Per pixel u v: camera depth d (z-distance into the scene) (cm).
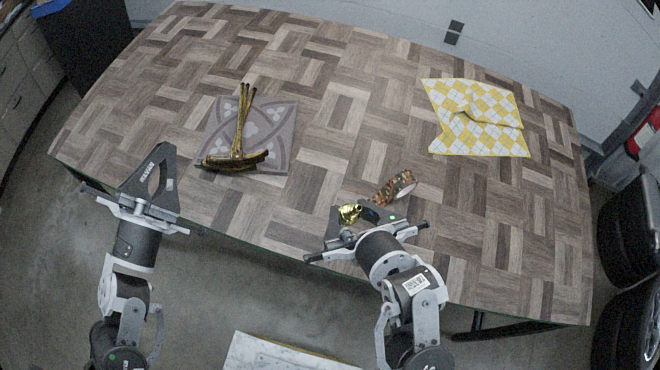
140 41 85.0
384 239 36.9
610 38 84.3
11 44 97.9
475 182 67.9
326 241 40.4
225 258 135.0
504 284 56.9
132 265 29.9
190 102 73.0
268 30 88.2
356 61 83.5
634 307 92.7
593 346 114.4
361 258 37.3
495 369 116.3
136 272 126.9
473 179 68.2
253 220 60.1
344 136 70.9
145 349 110.8
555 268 58.8
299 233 59.6
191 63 79.8
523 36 109.6
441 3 112.3
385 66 83.5
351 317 127.1
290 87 77.0
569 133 79.8
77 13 94.7
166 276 128.1
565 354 117.2
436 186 66.6
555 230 63.4
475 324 107.5
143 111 71.0
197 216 59.5
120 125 68.6
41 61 139.7
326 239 40.6
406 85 80.5
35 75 138.5
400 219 42.8
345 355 119.2
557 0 86.7
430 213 63.5
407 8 119.9
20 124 137.2
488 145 73.3
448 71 85.3
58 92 176.9
